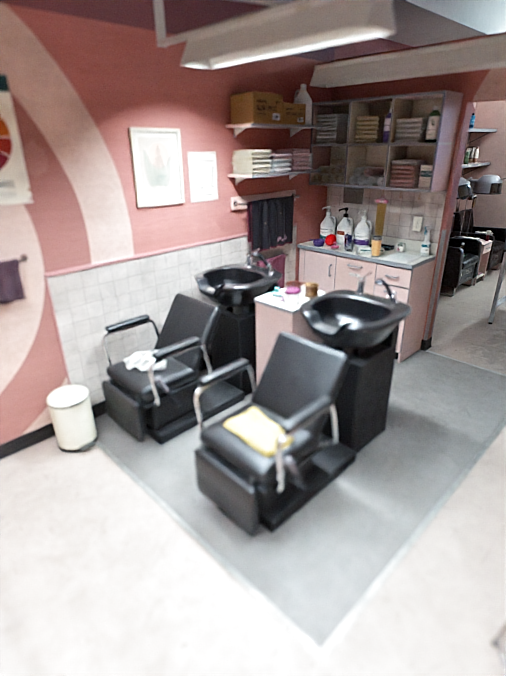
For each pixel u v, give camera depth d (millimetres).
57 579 1959
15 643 1709
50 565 2025
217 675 1596
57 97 2363
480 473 2539
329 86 3584
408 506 2317
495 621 1759
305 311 2438
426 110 3386
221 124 3168
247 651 1669
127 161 2747
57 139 2424
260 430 2136
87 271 2766
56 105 2371
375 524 2212
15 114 2249
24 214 2416
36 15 2189
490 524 2202
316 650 1668
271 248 3935
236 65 3112
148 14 2576
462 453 2702
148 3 2557
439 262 3687
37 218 2470
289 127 3394
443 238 3601
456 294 5480
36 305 2607
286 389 2284
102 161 2636
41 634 1739
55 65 2312
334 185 3848
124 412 2688
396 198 3780
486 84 3061
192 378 2800
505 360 3828
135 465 2647
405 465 2610
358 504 2335
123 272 2948
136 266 3006
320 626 1751
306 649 1673
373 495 2393
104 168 2657
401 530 2175
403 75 3141
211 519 2257
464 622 1757
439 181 3322
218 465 2076
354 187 3713
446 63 2747
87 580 1952
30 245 2485
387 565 1997
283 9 1959
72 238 2643
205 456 2139
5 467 2649
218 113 3123
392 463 2628
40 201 2455
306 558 2037
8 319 2518
